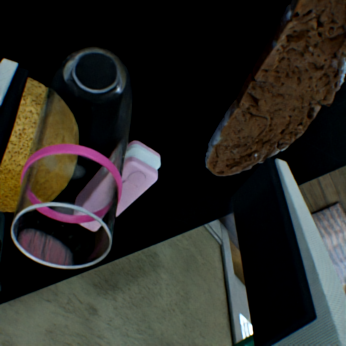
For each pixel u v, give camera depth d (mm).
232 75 312
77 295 813
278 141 345
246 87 307
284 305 60
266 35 288
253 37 290
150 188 398
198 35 289
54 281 512
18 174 293
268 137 340
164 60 304
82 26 284
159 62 305
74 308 789
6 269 495
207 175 386
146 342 960
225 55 300
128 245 460
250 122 327
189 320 1207
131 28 286
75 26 284
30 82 295
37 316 696
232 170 361
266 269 67
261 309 65
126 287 983
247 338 658
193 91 323
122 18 280
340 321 53
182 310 1193
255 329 65
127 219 429
